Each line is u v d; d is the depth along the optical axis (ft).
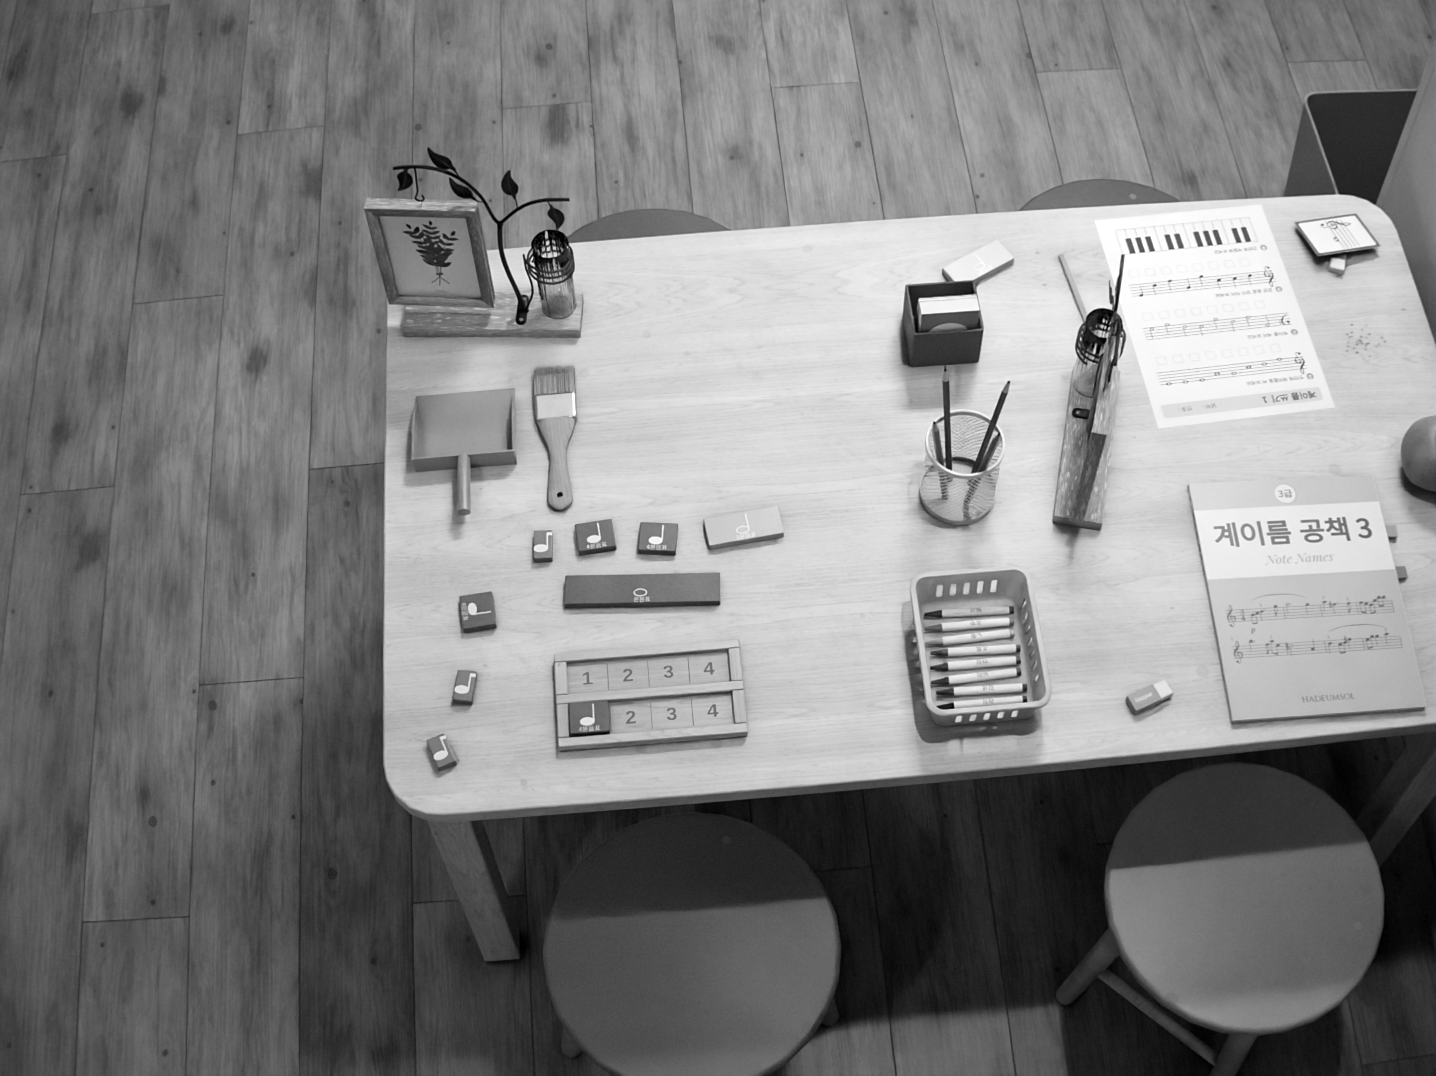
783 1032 6.587
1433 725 6.277
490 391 7.038
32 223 9.926
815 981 6.676
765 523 6.691
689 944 6.758
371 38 10.505
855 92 10.186
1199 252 7.278
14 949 7.918
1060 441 6.864
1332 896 6.755
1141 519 6.694
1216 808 6.946
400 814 8.199
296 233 9.813
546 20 10.525
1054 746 6.275
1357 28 10.388
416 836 8.146
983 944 7.834
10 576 8.843
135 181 10.041
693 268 7.296
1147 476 6.781
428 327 7.132
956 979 7.763
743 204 9.813
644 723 6.340
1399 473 6.759
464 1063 7.645
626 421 6.957
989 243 7.279
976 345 6.946
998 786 8.184
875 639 6.491
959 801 8.156
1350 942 6.664
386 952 7.889
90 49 10.567
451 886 8.030
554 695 6.422
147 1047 7.696
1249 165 9.879
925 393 6.982
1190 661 6.412
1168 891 6.794
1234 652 6.394
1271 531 6.624
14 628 8.701
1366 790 8.107
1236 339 7.068
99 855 8.130
